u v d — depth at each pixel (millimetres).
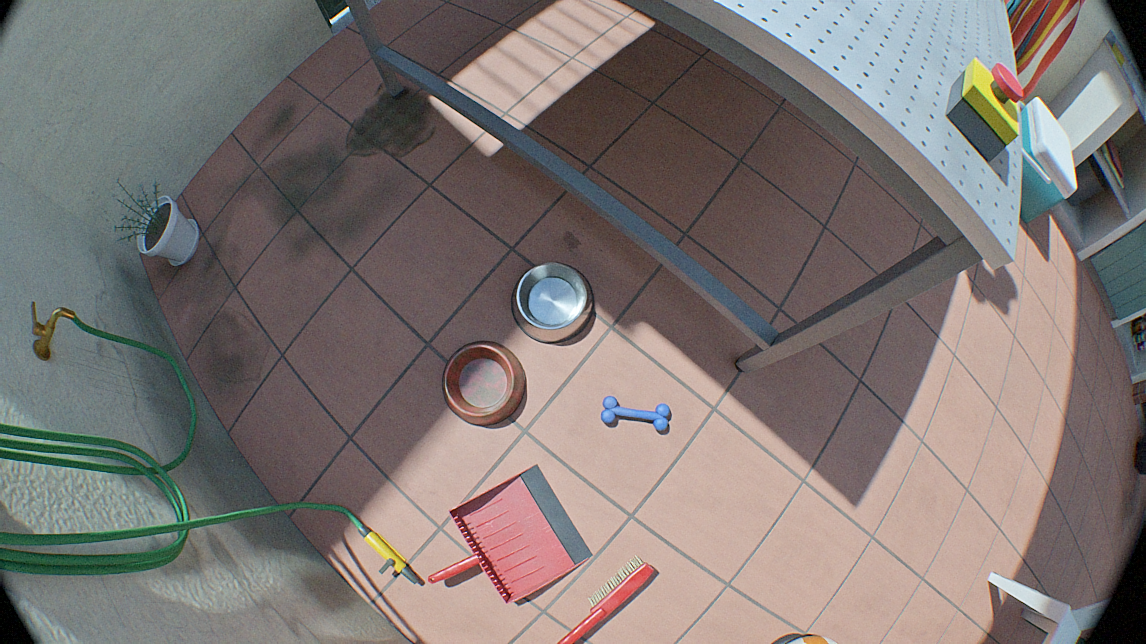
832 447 913
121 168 889
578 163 1138
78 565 230
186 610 387
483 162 1147
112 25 562
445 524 897
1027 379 909
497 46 1281
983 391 917
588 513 899
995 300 996
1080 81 706
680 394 967
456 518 857
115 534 314
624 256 1061
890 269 435
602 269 1053
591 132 1166
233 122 1234
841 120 325
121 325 780
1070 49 684
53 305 512
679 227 1080
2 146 362
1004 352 944
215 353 1017
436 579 805
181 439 740
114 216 949
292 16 1145
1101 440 767
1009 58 330
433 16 1350
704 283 809
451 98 952
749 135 1160
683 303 1025
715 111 1185
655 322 1014
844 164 1134
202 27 870
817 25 307
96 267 790
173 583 409
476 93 1222
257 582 601
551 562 865
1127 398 781
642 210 1095
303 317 1040
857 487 878
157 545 441
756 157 1138
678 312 1019
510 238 1082
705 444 933
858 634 752
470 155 1156
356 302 1047
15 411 267
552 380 984
